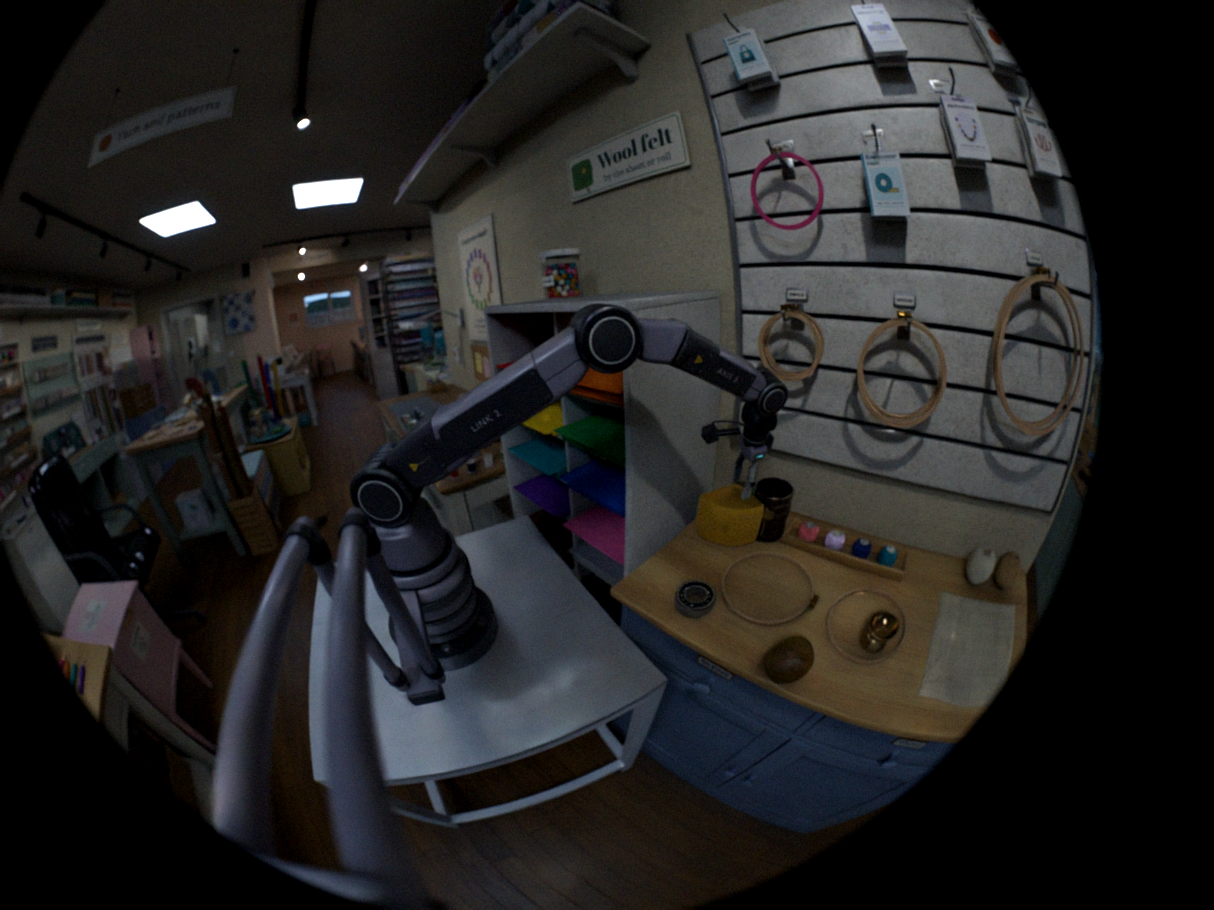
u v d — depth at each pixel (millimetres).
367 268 5265
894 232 352
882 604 284
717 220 676
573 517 877
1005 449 177
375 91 1260
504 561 717
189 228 1836
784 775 192
